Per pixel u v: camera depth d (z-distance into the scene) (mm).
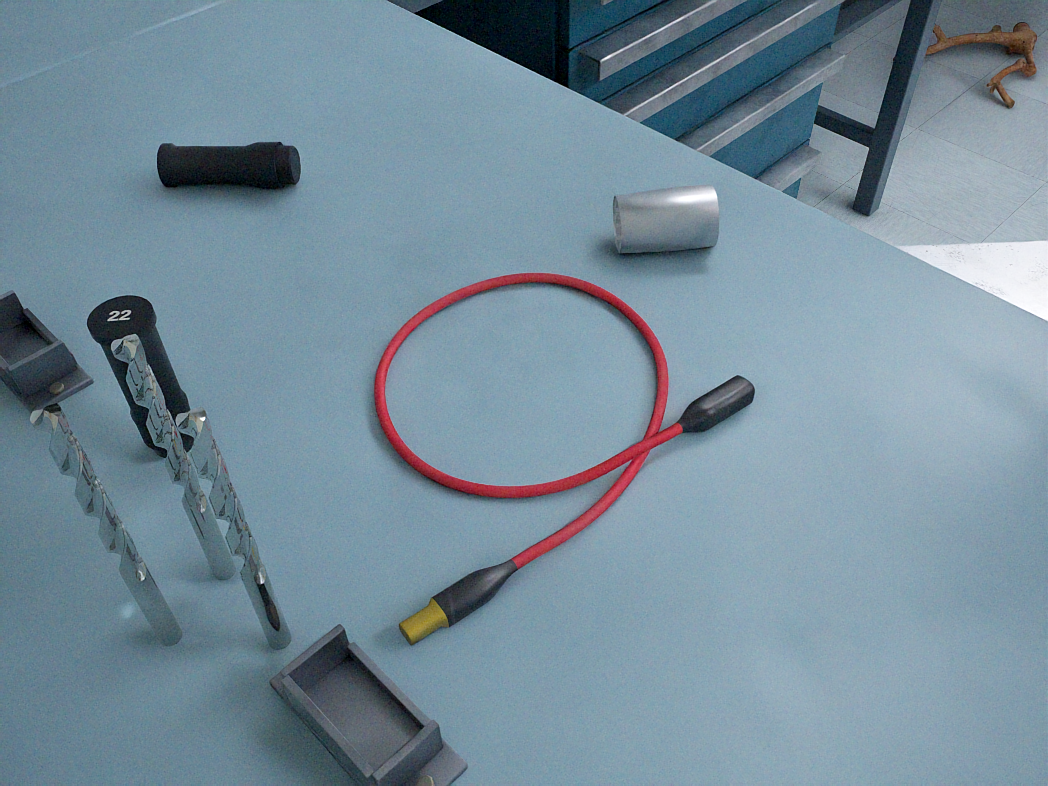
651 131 552
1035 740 306
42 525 368
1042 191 2029
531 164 530
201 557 357
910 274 463
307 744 308
